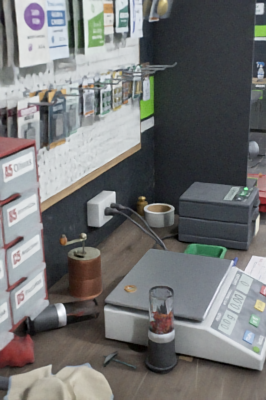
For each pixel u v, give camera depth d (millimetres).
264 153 6170
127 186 1851
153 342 1055
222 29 1838
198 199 1602
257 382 1040
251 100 1894
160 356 1057
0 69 1086
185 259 1323
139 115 1821
